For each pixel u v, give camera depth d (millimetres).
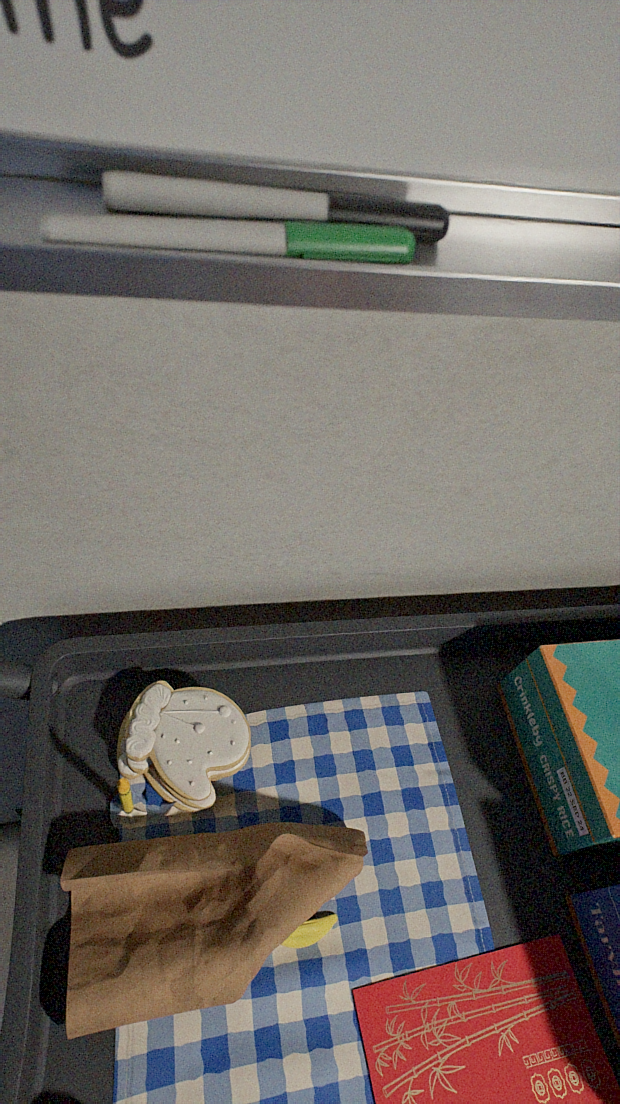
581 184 296
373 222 261
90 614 589
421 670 622
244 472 452
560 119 271
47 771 488
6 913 1117
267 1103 433
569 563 648
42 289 226
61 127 246
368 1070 451
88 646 533
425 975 485
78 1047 434
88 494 448
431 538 567
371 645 611
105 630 620
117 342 347
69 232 222
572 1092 467
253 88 244
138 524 485
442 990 482
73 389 369
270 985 463
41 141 245
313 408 409
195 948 447
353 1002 470
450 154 275
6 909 1120
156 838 480
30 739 487
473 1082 458
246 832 495
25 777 472
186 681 577
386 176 275
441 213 265
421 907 511
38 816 460
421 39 240
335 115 256
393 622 593
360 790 551
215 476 451
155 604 592
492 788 572
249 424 413
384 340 372
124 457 422
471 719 604
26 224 238
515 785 577
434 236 269
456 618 607
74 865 448
